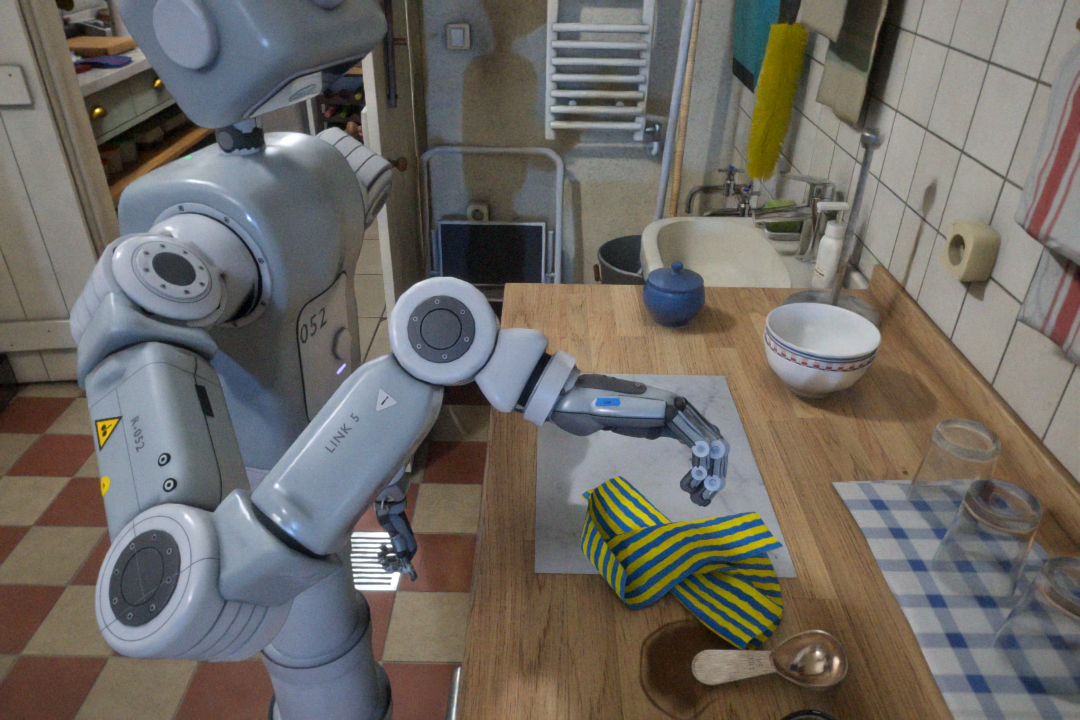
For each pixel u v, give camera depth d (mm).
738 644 650
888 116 1231
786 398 994
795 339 1035
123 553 419
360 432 406
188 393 489
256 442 689
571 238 2399
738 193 1864
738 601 688
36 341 2499
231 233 583
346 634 926
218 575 403
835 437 923
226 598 404
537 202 2339
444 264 2315
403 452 410
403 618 1795
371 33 585
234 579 398
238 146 623
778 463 879
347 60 583
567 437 913
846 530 788
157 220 601
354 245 723
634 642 666
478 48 2111
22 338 2487
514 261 2310
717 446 413
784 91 1617
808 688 614
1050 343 830
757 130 1673
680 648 660
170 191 588
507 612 691
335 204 668
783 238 1549
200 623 397
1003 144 921
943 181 1057
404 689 1635
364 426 406
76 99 2306
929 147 1098
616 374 1034
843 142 1414
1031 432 862
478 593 710
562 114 2201
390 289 1915
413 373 405
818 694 625
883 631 680
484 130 2227
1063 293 760
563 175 2224
